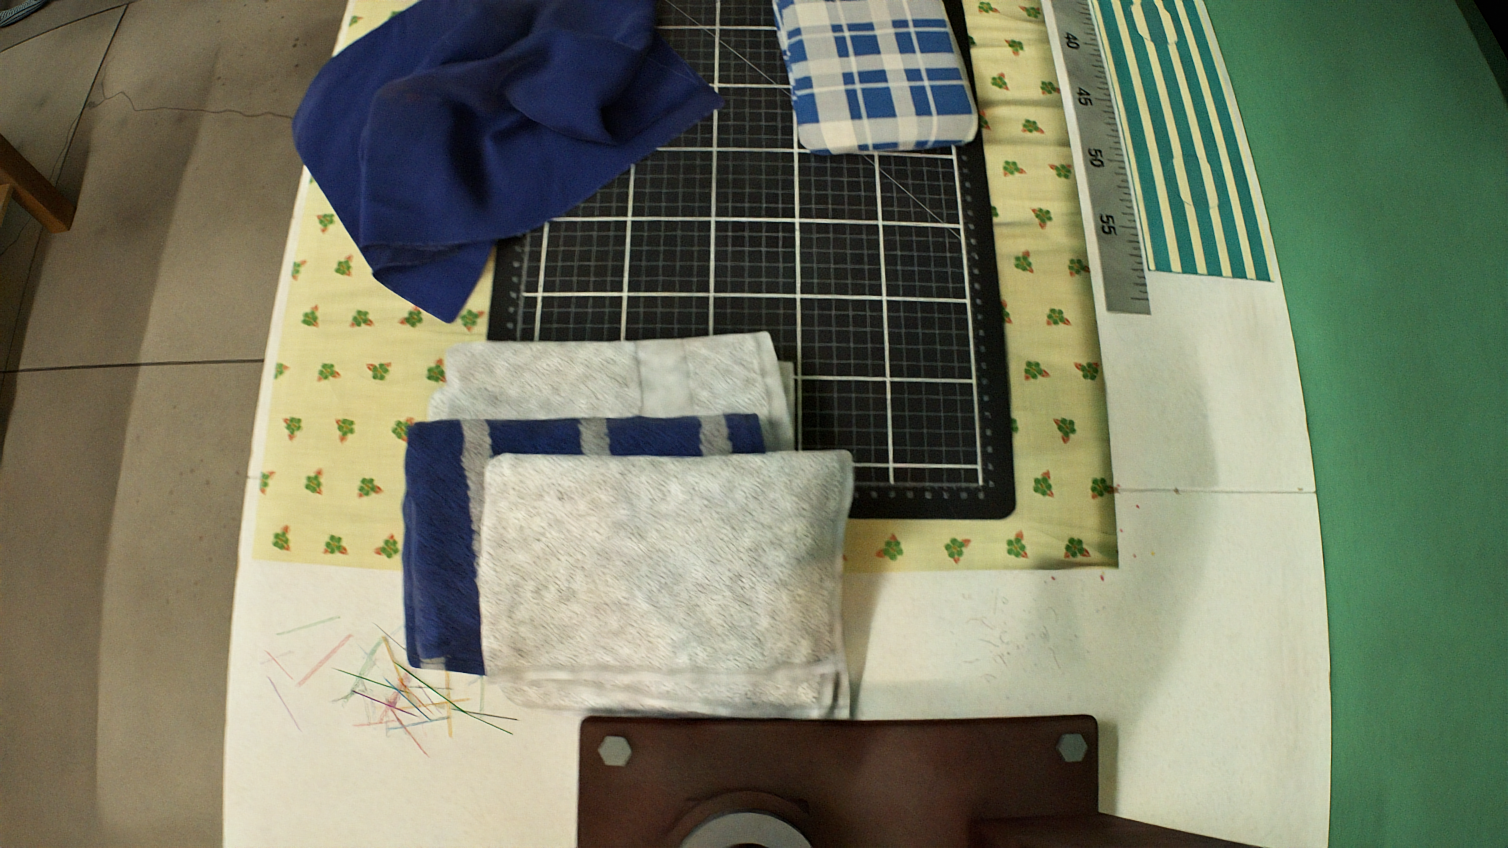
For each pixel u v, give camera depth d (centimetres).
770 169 56.3
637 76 57.8
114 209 153.4
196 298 147.9
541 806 47.2
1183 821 46.5
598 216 55.5
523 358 49.9
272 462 52.0
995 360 53.0
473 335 53.9
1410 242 40.5
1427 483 40.0
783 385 50.3
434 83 54.4
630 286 54.3
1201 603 49.6
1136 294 54.3
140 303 148.0
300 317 54.3
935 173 56.2
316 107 58.4
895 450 51.7
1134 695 48.4
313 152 57.3
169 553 136.6
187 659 132.3
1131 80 58.4
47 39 168.1
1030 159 56.8
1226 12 58.1
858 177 56.1
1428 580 39.6
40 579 135.3
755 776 45.5
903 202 55.7
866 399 52.5
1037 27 59.7
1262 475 51.5
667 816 45.0
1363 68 42.2
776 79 58.1
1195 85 58.4
